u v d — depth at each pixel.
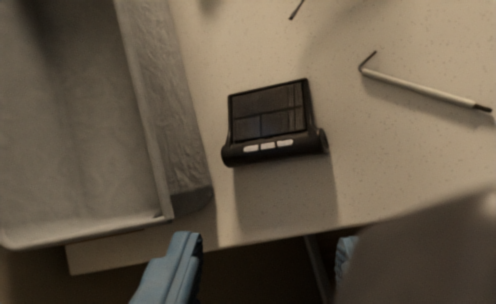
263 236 0.384
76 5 0.468
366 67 0.356
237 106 0.388
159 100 0.348
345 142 0.360
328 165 0.365
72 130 0.465
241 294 0.800
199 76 0.415
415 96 0.341
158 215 0.319
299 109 0.362
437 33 0.337
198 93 0.414
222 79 0.405
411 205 0.339
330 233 1.230
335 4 0.368
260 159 0.366
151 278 0.151
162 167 0.321
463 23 0.331
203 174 0.386
